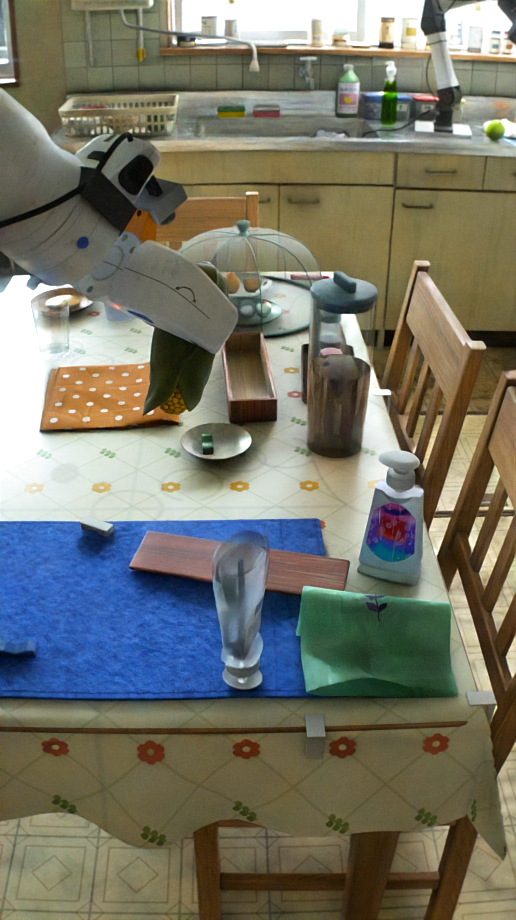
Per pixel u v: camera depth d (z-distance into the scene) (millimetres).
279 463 1217
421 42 3175
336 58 3085
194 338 624
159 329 729
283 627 925
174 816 841
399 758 828
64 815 1495
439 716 819
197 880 1179
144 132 2807
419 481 1411
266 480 1180
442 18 2759
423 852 1428
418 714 822
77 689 845
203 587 982
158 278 608
